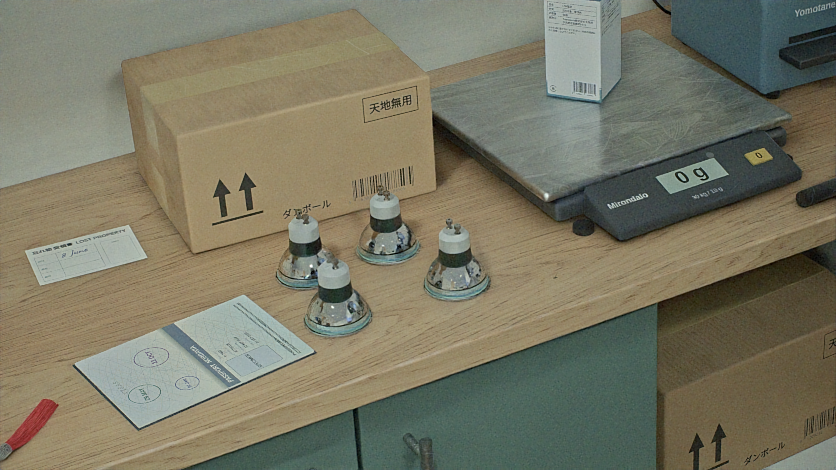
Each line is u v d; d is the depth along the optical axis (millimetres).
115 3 1810
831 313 1905
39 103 1818
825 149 1786
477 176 1781
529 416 1613
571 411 1636
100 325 1577
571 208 1673
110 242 1707
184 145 1619
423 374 1510
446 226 1580
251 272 1642
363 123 1687
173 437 1422
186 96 1683
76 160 1866
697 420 1836
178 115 1648
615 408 1662
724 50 1938
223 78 1714
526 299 1571
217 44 1789
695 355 1851
